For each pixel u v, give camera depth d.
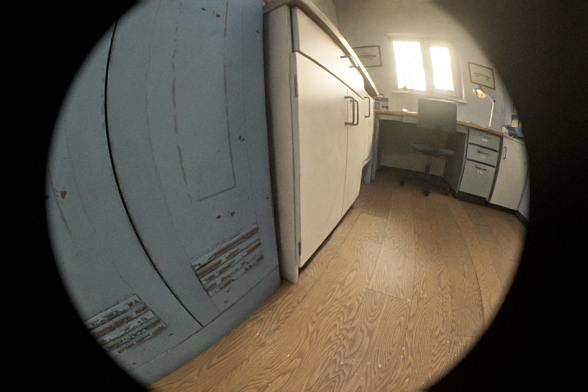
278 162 0.401
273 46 0.289
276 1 0.221
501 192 0.642
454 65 0.909
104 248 0.124
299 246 0.454
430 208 0.959
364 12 1.212
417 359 0.192
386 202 1.117
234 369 0.246
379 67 1.532
